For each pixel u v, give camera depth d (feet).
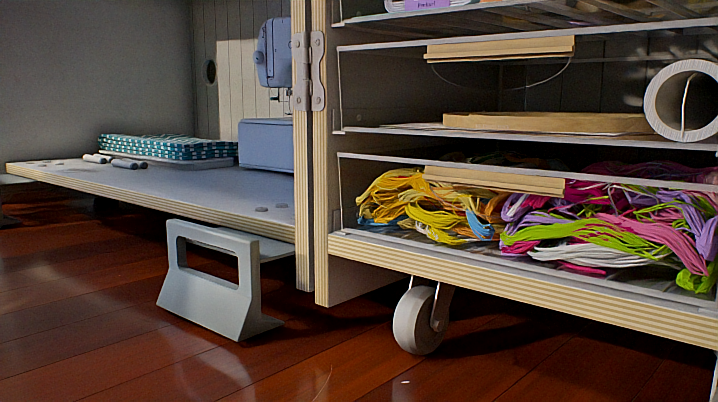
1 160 3.845
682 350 1.807
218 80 4.605
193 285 2.022
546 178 1.331
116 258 2.821
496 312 2.121
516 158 1.938
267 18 4.125
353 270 1.916
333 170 1.787
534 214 1.451
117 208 4.082
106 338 1.888
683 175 1.565
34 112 3.963
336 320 2.043
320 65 1.726
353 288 1.927
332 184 1.791
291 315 2.089
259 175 3.277
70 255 2.873
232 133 4.574
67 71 4.094
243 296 1.850
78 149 4.215
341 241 1.765
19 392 1.543
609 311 1.250
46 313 2.105
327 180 1.773
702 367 1.693
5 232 3.356
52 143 4.074
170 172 3.400
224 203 2.416
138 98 4.515
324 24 1.694
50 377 1.626
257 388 1.567
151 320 2.040
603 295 1.254
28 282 2.455
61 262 2.752
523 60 2.421
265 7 4.124
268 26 3.308
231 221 2.242
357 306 2.180
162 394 1.534
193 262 2.756
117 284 2.431
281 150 3.251
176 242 2.085
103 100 4.310
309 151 1.822
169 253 2.125
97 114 4.289
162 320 2.040
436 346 1.774
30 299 2.250
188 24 4.766
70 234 3.309
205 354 1.772
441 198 1.590
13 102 3.858
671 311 1.167
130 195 2.759
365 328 1.974
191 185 2.904
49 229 3.433
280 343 1.852
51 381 1.603
